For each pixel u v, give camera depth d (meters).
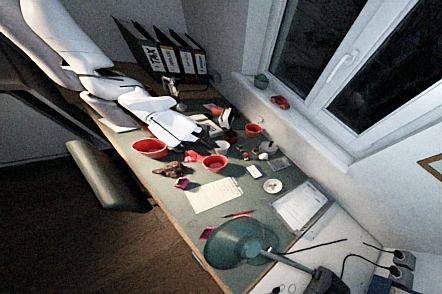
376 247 0.852
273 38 0.725
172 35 0.937
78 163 0.457
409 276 0.625
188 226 0.559
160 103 0.341
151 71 0.887
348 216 0.911
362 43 0.491
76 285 0.731
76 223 0.852
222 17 0.720
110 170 0.516
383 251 0.860
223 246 0.300
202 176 0.699
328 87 0.651
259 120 0.979
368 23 0.456
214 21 0.771
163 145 0.672
